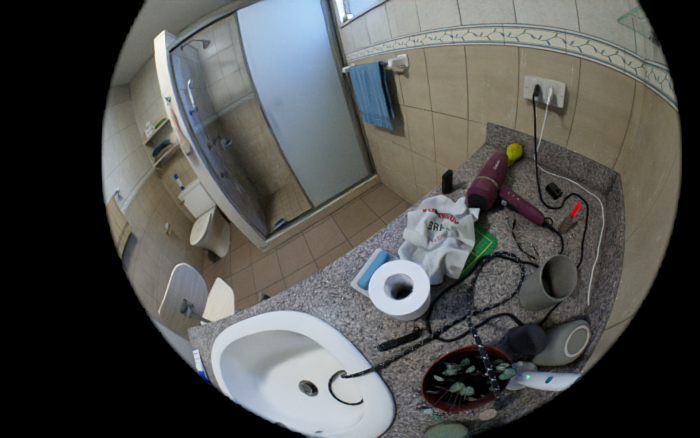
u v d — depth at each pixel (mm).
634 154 141
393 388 111
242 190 1333
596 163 291
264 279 1023
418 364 152
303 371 172
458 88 653
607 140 245
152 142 663
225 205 945
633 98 120
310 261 1190
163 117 741
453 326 204
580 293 133
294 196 1871
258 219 1379
